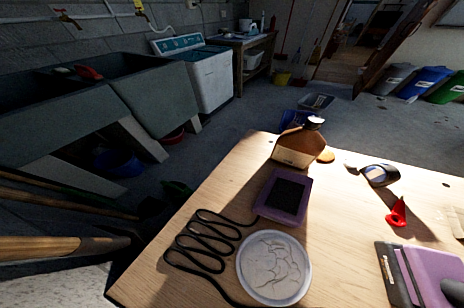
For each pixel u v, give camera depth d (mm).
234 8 2174
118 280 246
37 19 837
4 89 834
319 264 264
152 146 1266
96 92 738
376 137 1794
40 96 956
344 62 4029
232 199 348
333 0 2079
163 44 1392
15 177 535
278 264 232
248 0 2281
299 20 2374
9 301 170
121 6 1128
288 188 312
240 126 1915
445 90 2250
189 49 1654
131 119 1002
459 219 306
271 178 337
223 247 280
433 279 198
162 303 228
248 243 261
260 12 2461
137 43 1325
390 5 4798
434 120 2073
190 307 225
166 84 1059
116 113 860
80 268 278
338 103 2386
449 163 1516
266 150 464
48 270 240
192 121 1589
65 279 236
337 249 281
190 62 1361
